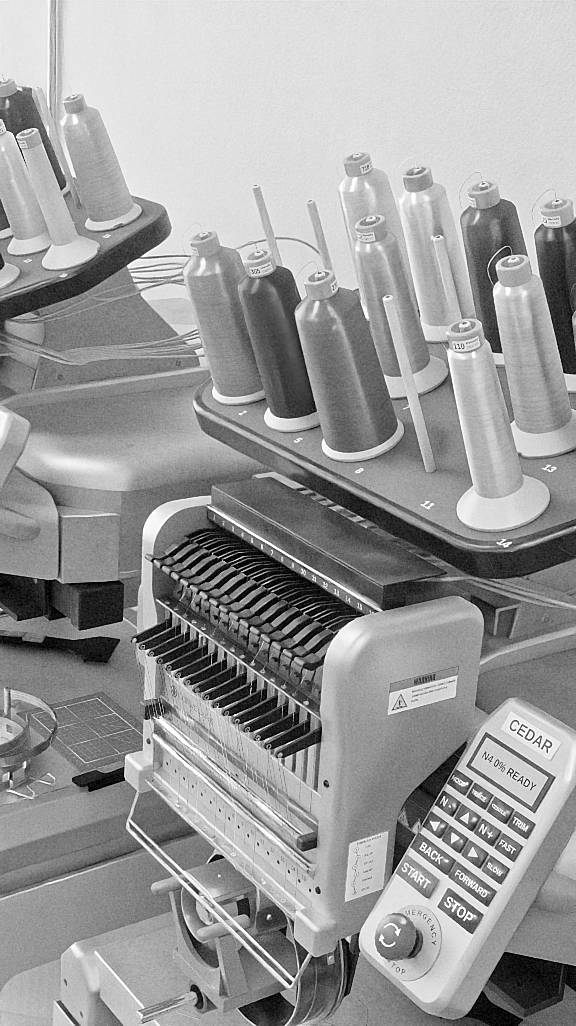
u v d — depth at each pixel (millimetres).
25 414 1841
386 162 2392
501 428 1077
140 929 1653
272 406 1305
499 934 1019
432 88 2282
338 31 2437
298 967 1301
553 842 1020
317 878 1121
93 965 1607
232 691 1159
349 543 1148
